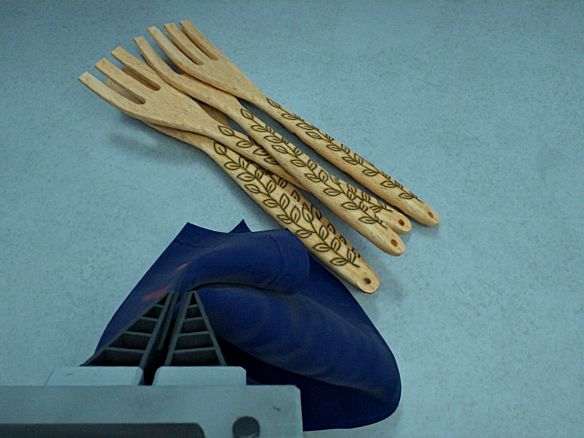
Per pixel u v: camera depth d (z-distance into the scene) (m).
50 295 0.378
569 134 0.408
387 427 0.337
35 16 0.471
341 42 0.447
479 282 0.369
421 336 0.357
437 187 0.396
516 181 0.395
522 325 0.357
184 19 0.463
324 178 0.360
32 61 0.453
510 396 0.341
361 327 0.331
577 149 0.403
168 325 0.163
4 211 0.403
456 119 0.416
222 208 0.397
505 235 0.380
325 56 0.443
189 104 0.402
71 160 0.417
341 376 0.276
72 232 0.395
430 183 0.397
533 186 0.393
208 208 0.397
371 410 0.320
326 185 0.355
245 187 0.378
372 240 0.339
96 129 0.426
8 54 0.457
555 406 0.338
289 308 0.247
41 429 0.084
